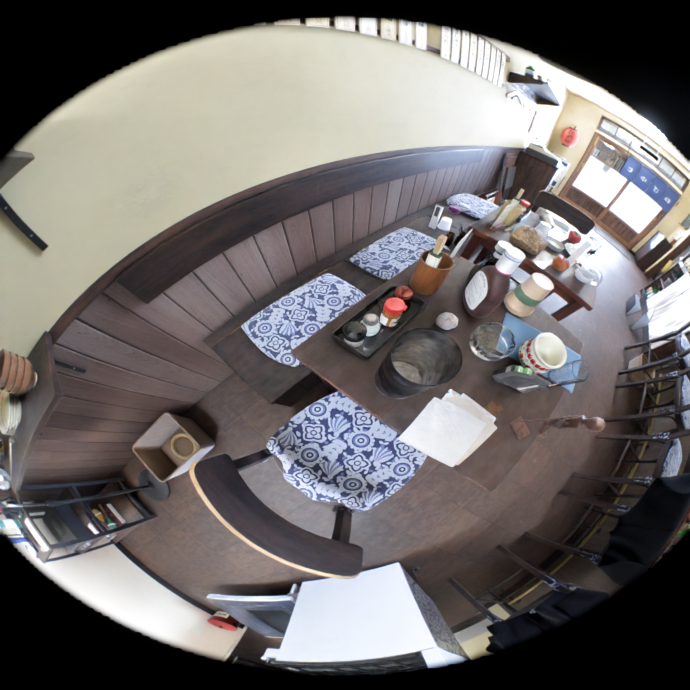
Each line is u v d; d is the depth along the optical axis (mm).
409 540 831
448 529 847
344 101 316
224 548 779
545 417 456
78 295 339
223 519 294
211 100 165
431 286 555
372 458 626
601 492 784
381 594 474
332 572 251
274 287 927
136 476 935
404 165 717
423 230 1099
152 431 915
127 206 289
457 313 576
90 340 441
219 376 1143
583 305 626
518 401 478
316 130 395
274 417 1131
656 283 1274
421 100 383
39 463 348
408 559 768
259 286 856
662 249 1193
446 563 729
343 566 278
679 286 789
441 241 403
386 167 676
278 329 819
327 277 919
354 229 961
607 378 1161
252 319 845
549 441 1023
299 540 345
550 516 789
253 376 785
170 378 847
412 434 451
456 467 423
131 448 910
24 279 185
